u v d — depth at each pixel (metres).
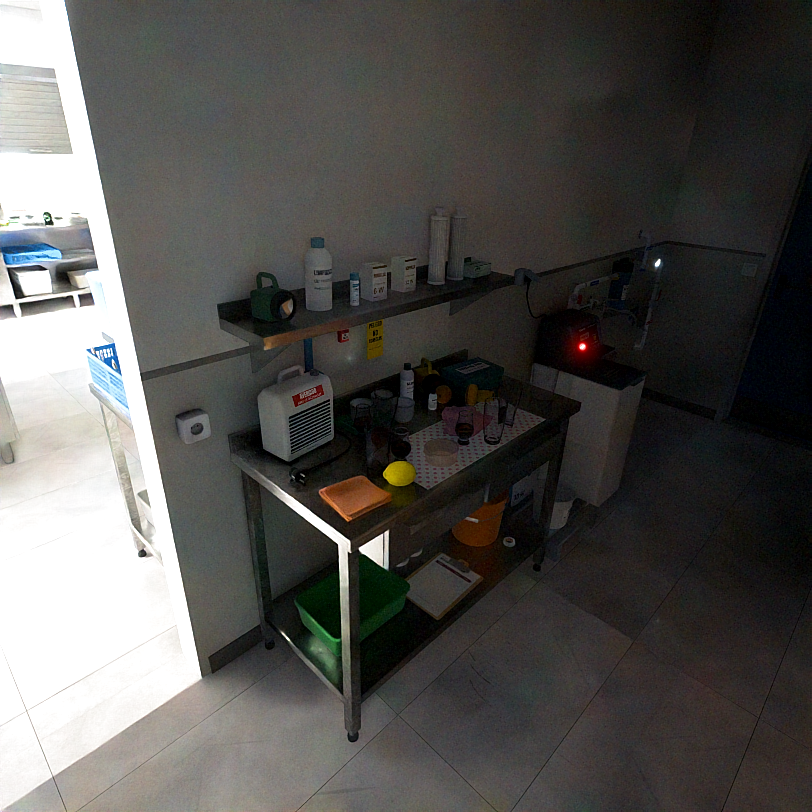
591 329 2.802
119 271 1.318
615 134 2.832
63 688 1.910
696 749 1.779
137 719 1.816
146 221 1.325
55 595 2.292
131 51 1.190
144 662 2.013
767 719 1.881
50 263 6.200
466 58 1.907
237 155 1.434
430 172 1.961
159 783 1.639
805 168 3.245
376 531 1.414
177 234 1.389
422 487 1.570
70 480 3.052
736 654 2.121
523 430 1.900
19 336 5.163
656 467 3.358
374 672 1.779
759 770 1.724
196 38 1.274
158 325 1.430
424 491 1.552
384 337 2.070
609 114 2.724
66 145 5.956
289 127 1.514
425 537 1.612
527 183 2.412
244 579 1.955
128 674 1.967
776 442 3.694
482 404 2.081
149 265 1.364
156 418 1.511
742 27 3.207
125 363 1.496
